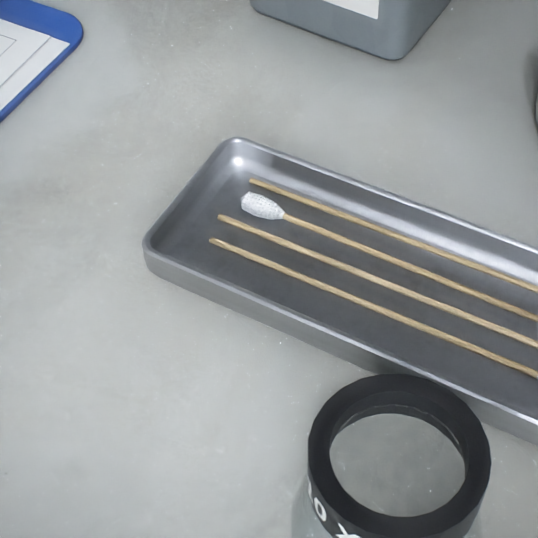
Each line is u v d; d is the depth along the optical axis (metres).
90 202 0.381
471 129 0.401
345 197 0.370
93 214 0.377
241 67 0.430
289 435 0.314
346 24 0.426
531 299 0.340
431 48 0.435
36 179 0.390
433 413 0.268
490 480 0.302
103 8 0.460
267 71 0.428
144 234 0.370
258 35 0.444
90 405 0.323
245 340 0.338
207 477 0.305
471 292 0.339
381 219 0.365
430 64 0.428
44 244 0.368
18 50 0.436
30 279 0.357
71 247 0.367
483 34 0.440
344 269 0.348
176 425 0.317
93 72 0.431
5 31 0.445
